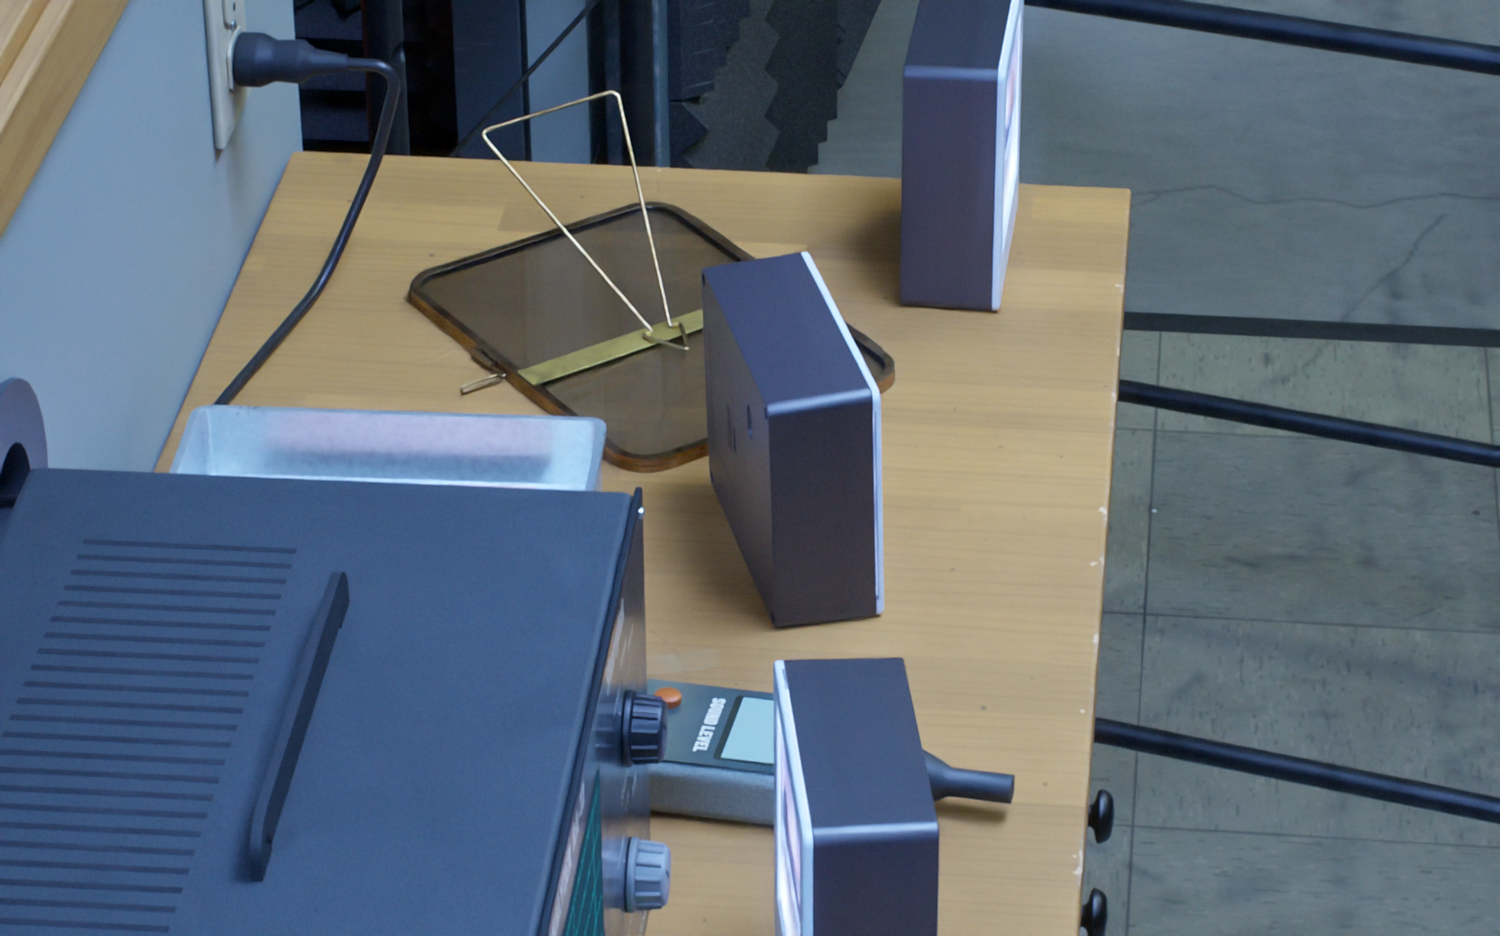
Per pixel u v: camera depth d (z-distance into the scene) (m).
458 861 1.514
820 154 4.394
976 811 1.902
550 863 1.515
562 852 1.517
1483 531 3.775
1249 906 3.316
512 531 1.699
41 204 1.929
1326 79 4.535
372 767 1.563
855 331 2.252
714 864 1.869
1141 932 3.289
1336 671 3.590
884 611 2.039
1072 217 2.375
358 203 2.303
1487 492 3.830
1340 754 3.488
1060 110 4.476
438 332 2.269
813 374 1.984
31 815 1.539
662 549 2.086
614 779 1.667
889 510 2.116
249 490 1.727
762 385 1.978
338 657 1.624
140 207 2.113
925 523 2.105
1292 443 3.903
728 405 2.058
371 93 3.086
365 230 2.366
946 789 1.890
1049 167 4.367
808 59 4.177
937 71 2.215
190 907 1.492
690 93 3.699
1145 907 3.316
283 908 1.491
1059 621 2.031
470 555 1.684
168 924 1.484
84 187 2.003
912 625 2.029
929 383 2.221
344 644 1.631
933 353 2.247
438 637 1.635
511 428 2.118
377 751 1.571
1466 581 3.706
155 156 2.138
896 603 2.045
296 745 1.558
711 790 1.884
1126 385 3.569
